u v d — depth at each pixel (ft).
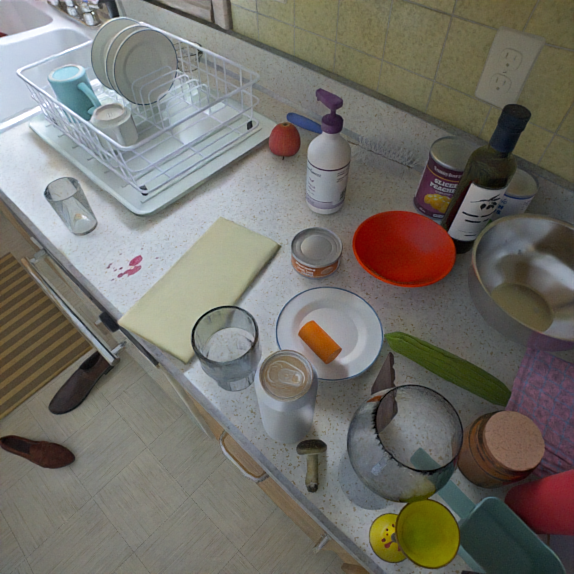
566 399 1.709
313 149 2.126
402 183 2.578
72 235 2.348
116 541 3.988
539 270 2.094
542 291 2.078
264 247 2.239
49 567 3.871
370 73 2.529
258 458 1.640
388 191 2.538
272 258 2.239
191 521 4.102
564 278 2.035
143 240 2.321
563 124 1.940
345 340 1.914
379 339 1.883
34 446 4.283
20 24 4.690
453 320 2.001
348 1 2.307
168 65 2.866
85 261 2.236
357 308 1.989
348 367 1.810
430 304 2.056
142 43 2.628
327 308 2.018
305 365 1.342
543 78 1.876
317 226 2.375
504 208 2.074
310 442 1.583
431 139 2.456
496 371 1.846
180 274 2.135
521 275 2.117
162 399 4.840
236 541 3.997
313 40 2.661
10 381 4.953
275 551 3.944
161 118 2.697
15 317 5.486
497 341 1.933
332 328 1.952
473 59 2.043
